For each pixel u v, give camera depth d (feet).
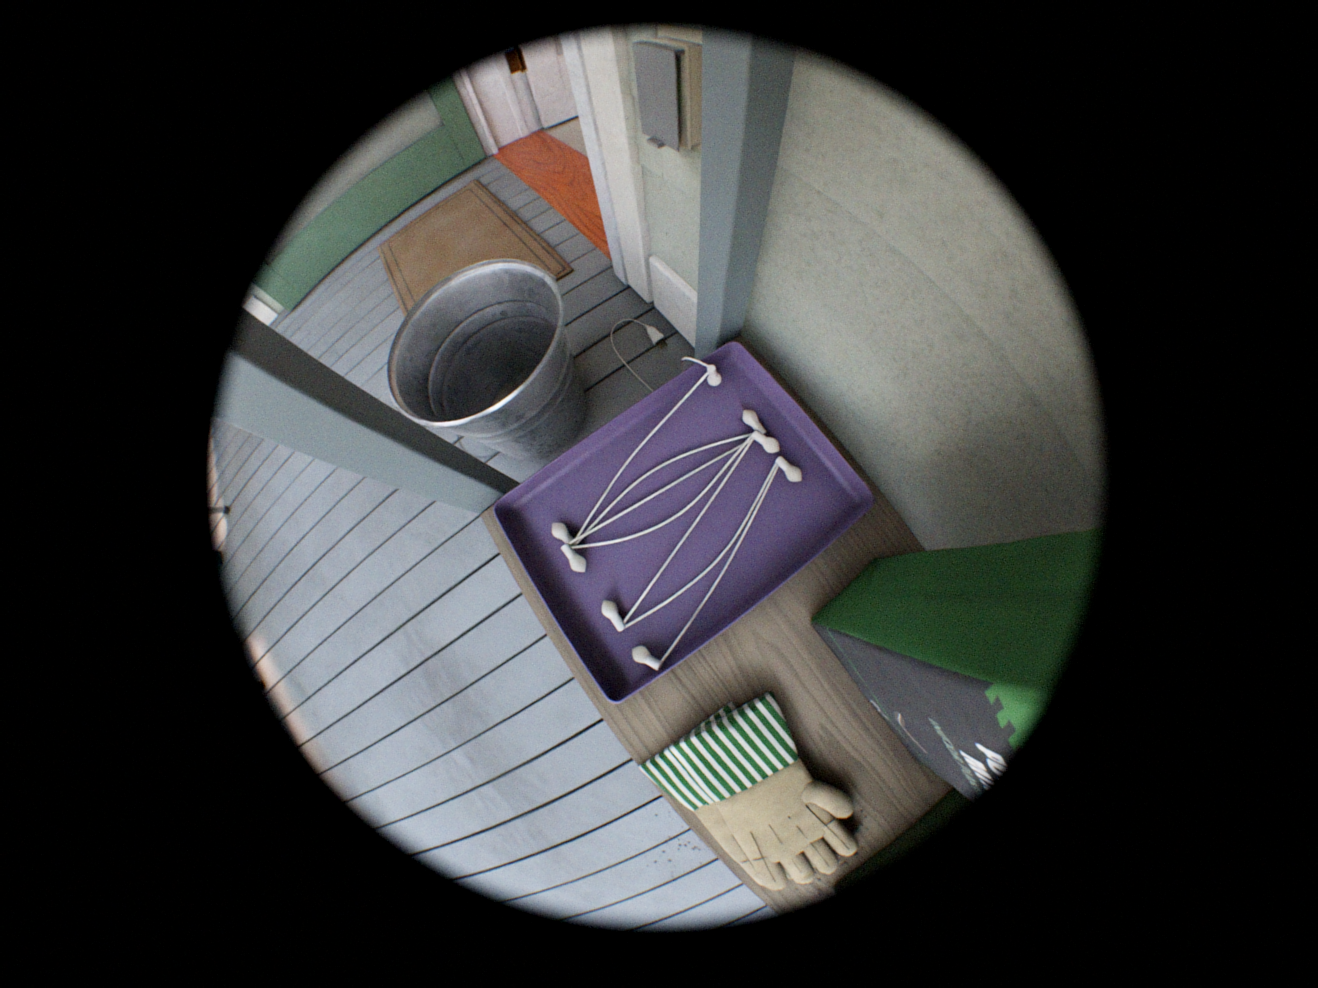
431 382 1.685
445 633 1.884
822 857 0.826
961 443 0.922
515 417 1.485
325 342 2.636
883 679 0.745
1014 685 0.307
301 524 2.147
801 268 1.092
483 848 1.495
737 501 1.250
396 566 2.012
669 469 1.297
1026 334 0.563
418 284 2.650
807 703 1.059
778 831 0.870
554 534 1.209
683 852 1.468
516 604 1.911
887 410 1.165
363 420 0.650
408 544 2.045
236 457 2.421
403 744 1.698
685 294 1.861
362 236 2.921
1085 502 0.591
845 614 0.942
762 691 1.083
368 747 1.705
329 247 2.714
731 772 0.952
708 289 1.176
